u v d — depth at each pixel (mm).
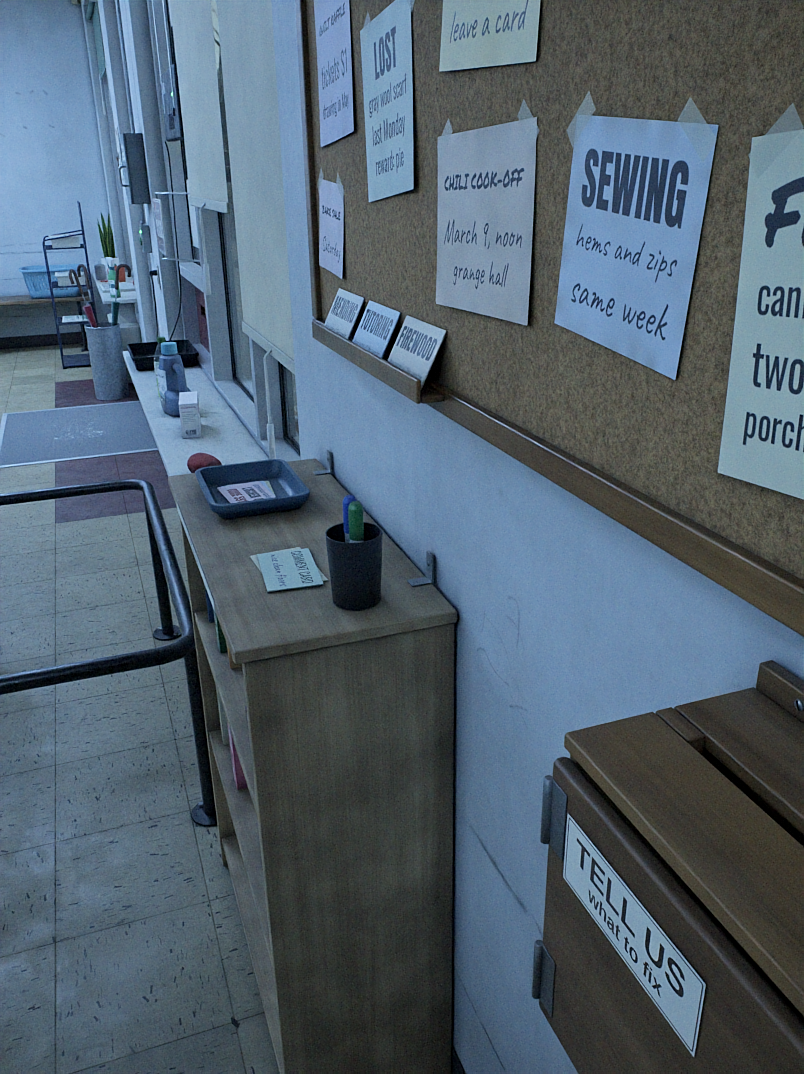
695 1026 432
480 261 873
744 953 637
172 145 3940
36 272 7317
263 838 1140
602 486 706
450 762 1203
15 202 7441
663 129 586
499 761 1063
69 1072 1505
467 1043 1356
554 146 718
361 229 1214
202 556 1273
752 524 563
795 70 478
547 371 783
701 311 579
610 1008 517
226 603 1133
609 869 492
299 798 1137
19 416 5591
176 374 3067
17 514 3988
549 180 733
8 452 4867
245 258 2389
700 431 597
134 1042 1555
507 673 1001
